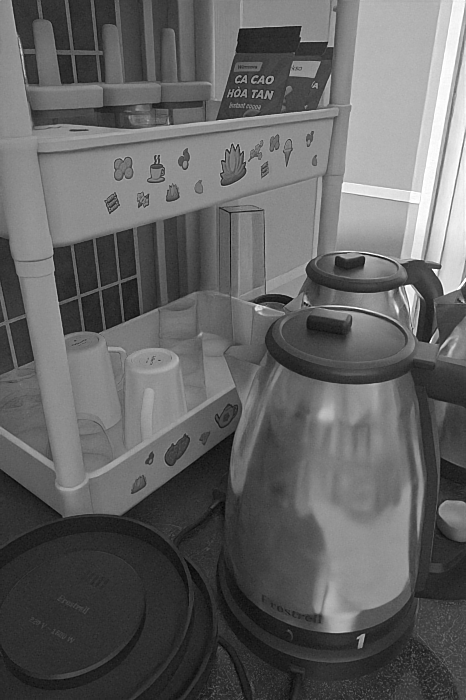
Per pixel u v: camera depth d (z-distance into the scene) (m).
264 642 0.431
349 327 0.377
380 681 0.426
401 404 0.357
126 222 0.442
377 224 2.421
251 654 0.445
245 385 0.428
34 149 0.353
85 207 0.406
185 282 0.923
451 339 0.595
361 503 0.361
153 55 0.739
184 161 0.470
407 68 2.110
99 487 0.511
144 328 0.819
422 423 0.376
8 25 0.319
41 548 0.472
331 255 0.619
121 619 0.396
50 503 0.557
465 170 2.153
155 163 0.444
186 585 0.430
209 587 0.457
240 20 0.845
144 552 0.468
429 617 0.475
